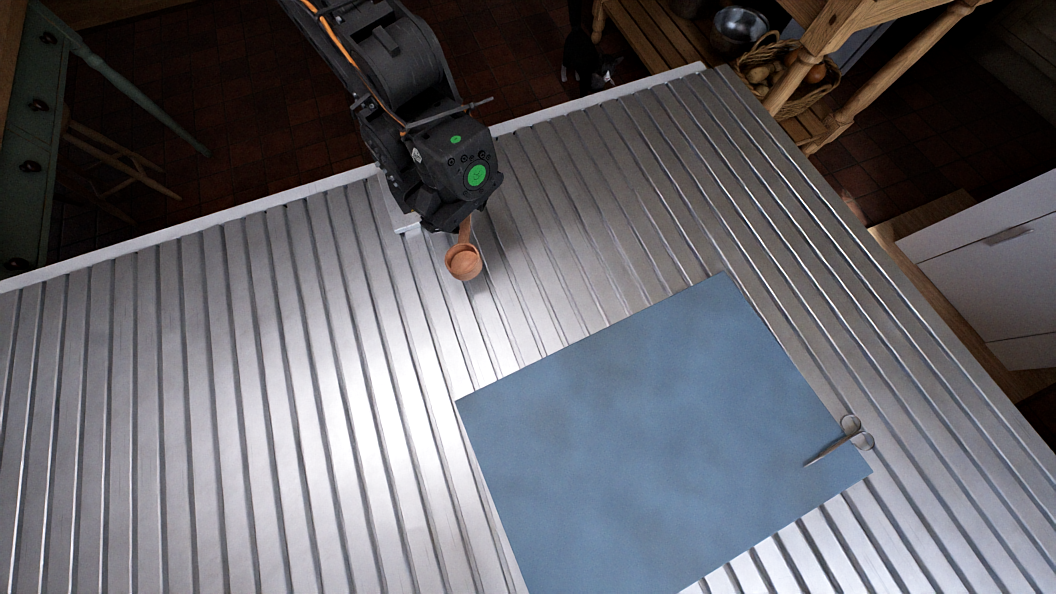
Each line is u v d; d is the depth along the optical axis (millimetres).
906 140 1675
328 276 592
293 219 632
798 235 599
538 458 486
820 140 1488
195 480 488
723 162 663
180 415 519
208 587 445
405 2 2109
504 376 528
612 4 1722
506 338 548
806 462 477
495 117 1780
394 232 618
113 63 1983
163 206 1638
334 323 563
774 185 635
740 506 461
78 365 548
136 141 1779
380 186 653
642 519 459
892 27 1944
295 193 655
